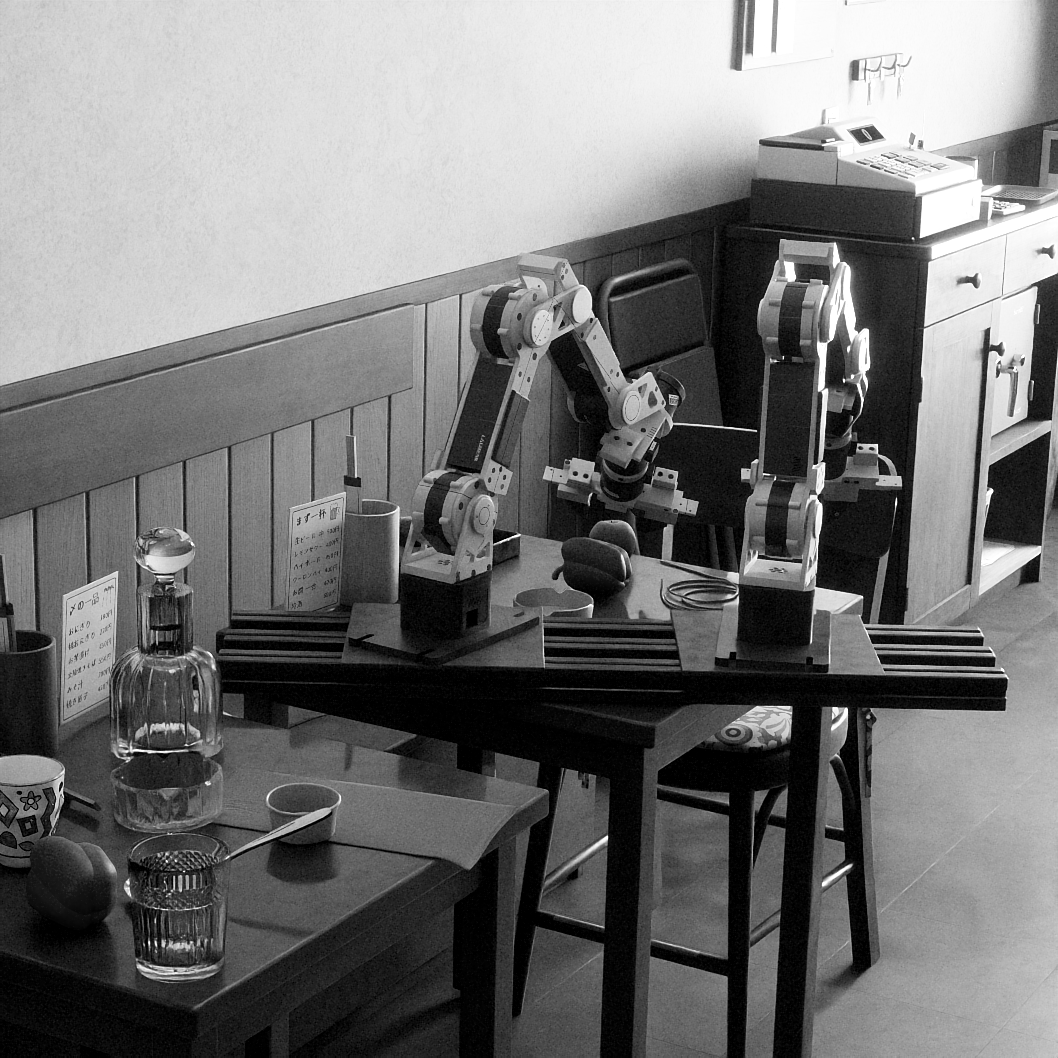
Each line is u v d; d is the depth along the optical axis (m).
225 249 3.628
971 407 5.221
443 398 4.223
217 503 3.708
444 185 4.120
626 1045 2.921
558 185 4.452
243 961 2.174
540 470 4.558
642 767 2.829
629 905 2.876
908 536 4.997
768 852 4.250
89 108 3.320
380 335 3.983
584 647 2.910
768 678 2.840
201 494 3.670
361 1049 3.526
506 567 3.362
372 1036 3.565
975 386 5.223
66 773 2.593
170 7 3.434
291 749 2.677
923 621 5.145
